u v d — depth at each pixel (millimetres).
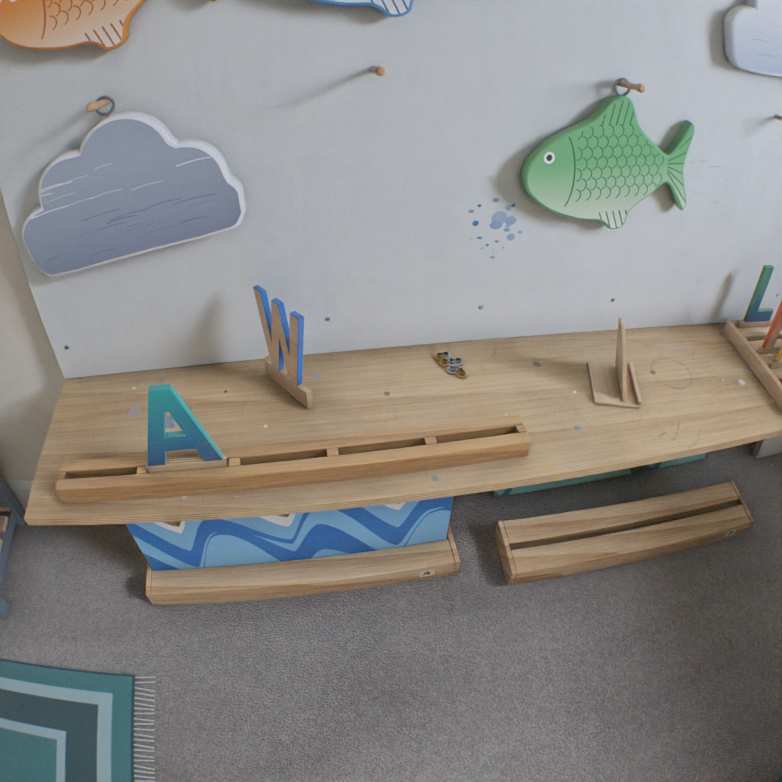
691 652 936
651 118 760
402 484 779
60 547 1101
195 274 839
